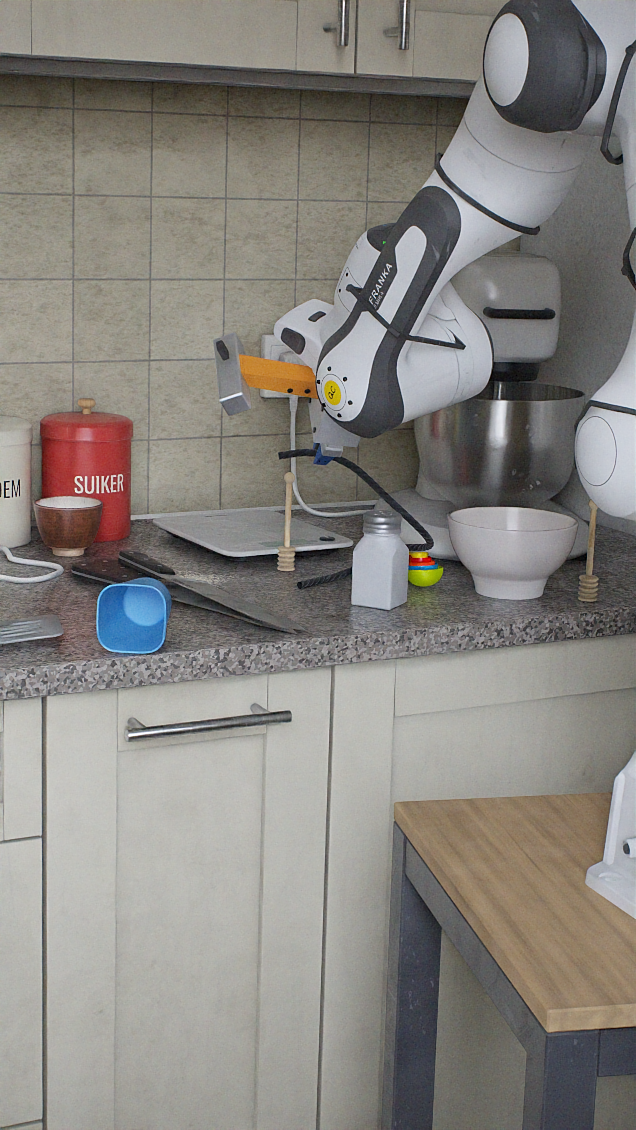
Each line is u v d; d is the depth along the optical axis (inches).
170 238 88.51
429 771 74.75
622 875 53.47
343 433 73.45
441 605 74.57
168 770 69.23
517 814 59.41
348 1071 75.60
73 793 67.26
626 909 51.76
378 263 63.15
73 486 83.87
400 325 63.01
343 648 69.44
